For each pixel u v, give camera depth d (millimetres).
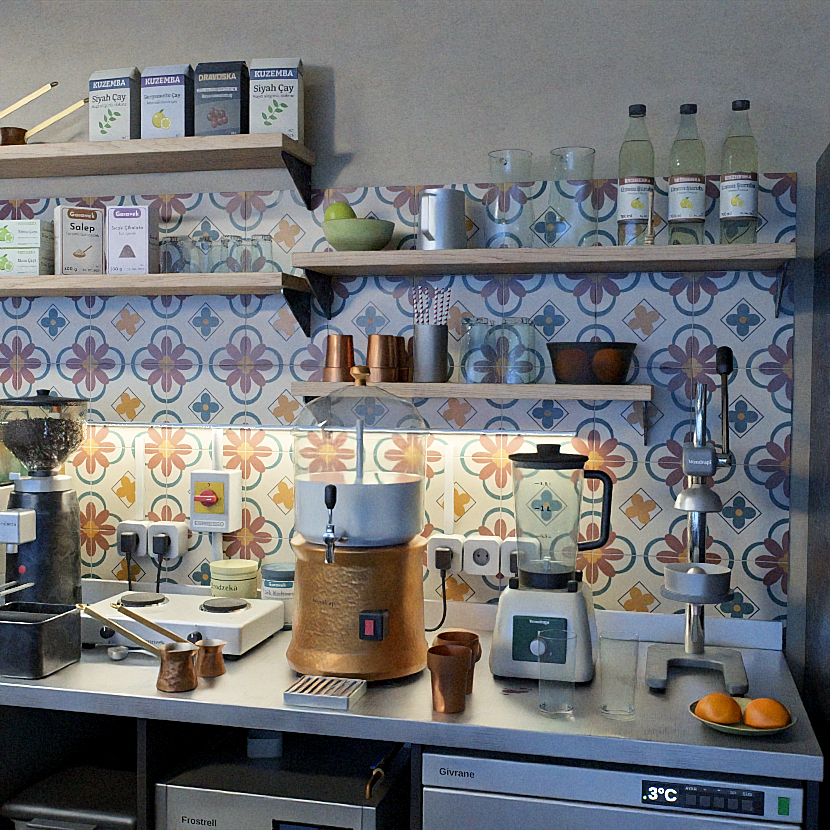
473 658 1890
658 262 2082
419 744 1792
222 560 2466
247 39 2466
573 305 2306
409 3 2372
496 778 1741
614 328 2287
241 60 2472
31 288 2376
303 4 2431
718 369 2100
